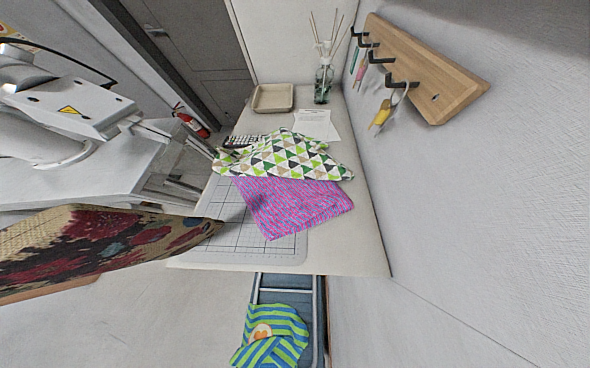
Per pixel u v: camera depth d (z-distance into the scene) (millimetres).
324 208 224
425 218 146
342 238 228
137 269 951
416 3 162
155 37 990
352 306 372
